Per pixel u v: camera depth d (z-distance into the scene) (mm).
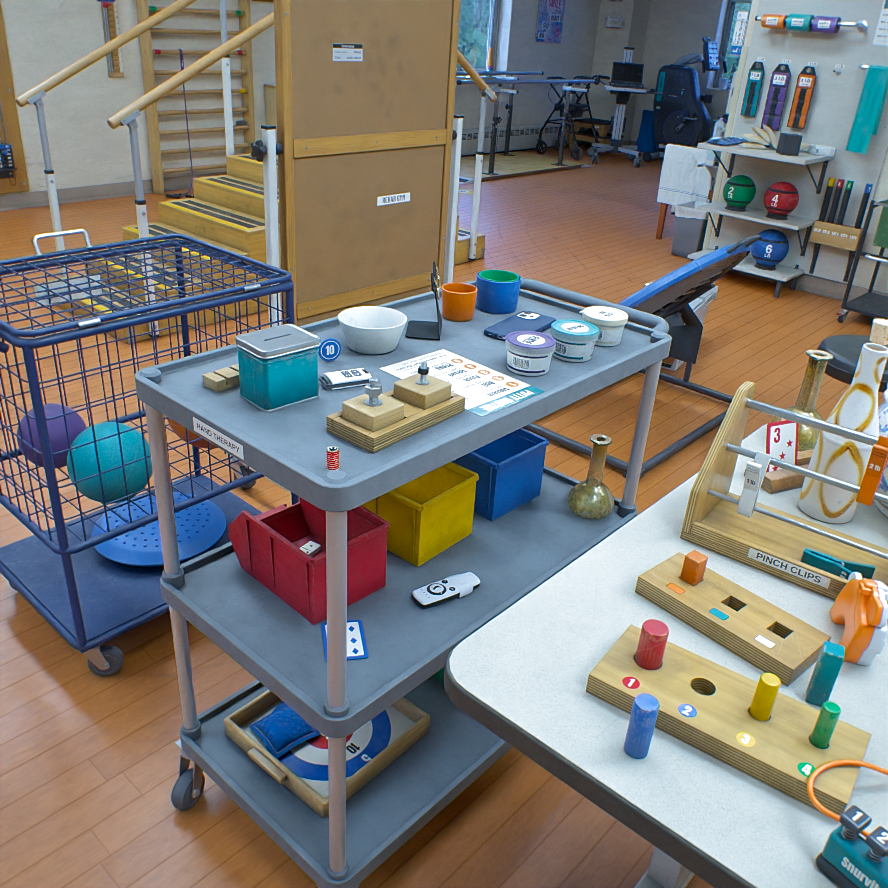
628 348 1417
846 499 1131
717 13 9321
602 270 5148
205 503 2162
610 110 10163
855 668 886
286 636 1249
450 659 863
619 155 9937
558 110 9376
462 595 1353
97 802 1540
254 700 1536
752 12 4728
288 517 1466
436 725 1561
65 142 5826
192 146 6569
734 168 5062
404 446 1047
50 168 3841
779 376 3713
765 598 989
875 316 4353
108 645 1814
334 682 1072
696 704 792
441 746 1516
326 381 1196
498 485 1539
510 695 822
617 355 1383
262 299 4041
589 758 756
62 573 1950
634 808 713
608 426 3138
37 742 1655
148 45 5885
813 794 693
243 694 1593
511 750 1714
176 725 1719
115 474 1712
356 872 1268
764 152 4535
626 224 6413
